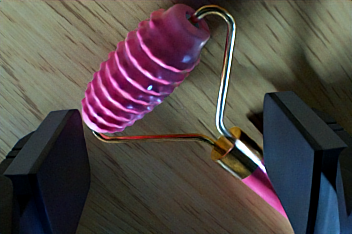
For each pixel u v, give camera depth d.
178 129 0.149
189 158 0.157
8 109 0.172
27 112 0.169
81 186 0.093
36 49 0.144
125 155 0.167
